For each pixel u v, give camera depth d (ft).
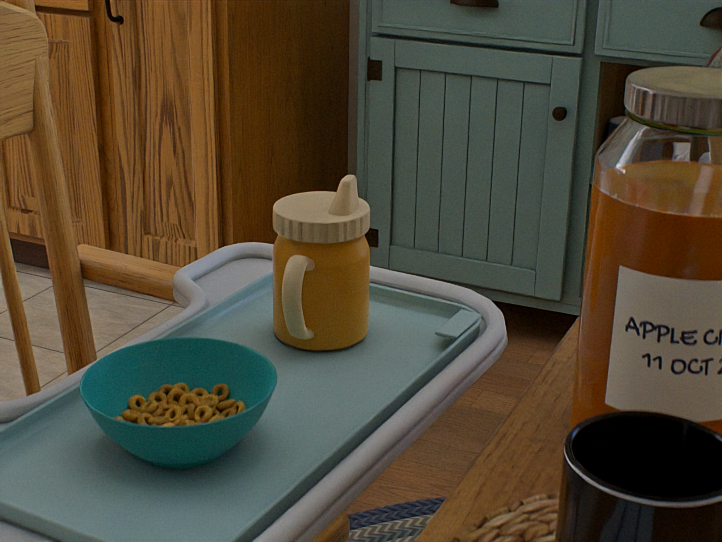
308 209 2.751
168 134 8.522
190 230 8.751
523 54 7.713
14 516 2.112
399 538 6.354
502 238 8.252
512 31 7.692
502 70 7.812
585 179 7.890
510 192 8.109
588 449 1.865
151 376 2.487
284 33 8.838
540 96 7.785
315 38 9.318
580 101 7.724
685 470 1.875
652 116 2.113
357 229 2.714
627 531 1.670
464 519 2.187
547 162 7.891
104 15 8.493
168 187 8.683
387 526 6.448
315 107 9.530
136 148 8.685
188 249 8.792
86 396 2.296
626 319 2.208
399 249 8.614
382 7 8.031
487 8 7.713
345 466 2.259
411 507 6.636
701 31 7.177
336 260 2.713
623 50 7.418
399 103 8.247
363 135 8.505
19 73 3.203
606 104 8.131
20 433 2.404
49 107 3.301
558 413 2.574
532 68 7.718
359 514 6.553
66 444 2.384
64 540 2.063
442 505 2.233
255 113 8.646
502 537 2.099
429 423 2.547
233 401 2.434
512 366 8.349
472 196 8.244
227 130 8.365
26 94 3.241
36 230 9.394
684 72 2.242
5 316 9.016
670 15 7.225
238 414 2.203
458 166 8.213
